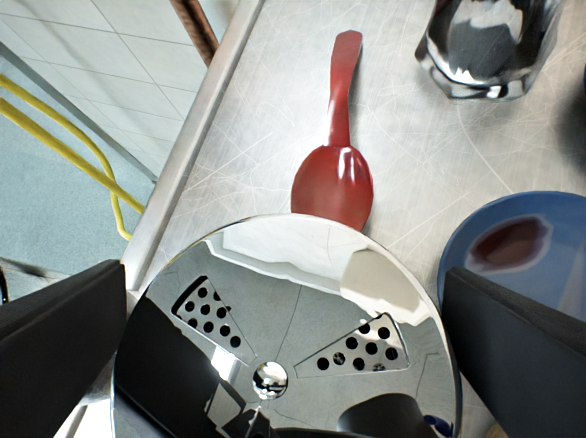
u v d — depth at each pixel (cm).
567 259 18.7
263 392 7.8
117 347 9.4
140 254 23.4
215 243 9.1
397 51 25.0
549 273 18.6
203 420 7.9
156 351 8.6
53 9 51.5
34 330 6.1
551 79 22.6
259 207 23.5
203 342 8.4
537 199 18.9
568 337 6.0
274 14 27.9
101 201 128.5
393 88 24.3
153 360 8.5
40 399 6.3
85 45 57.2
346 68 22.6
